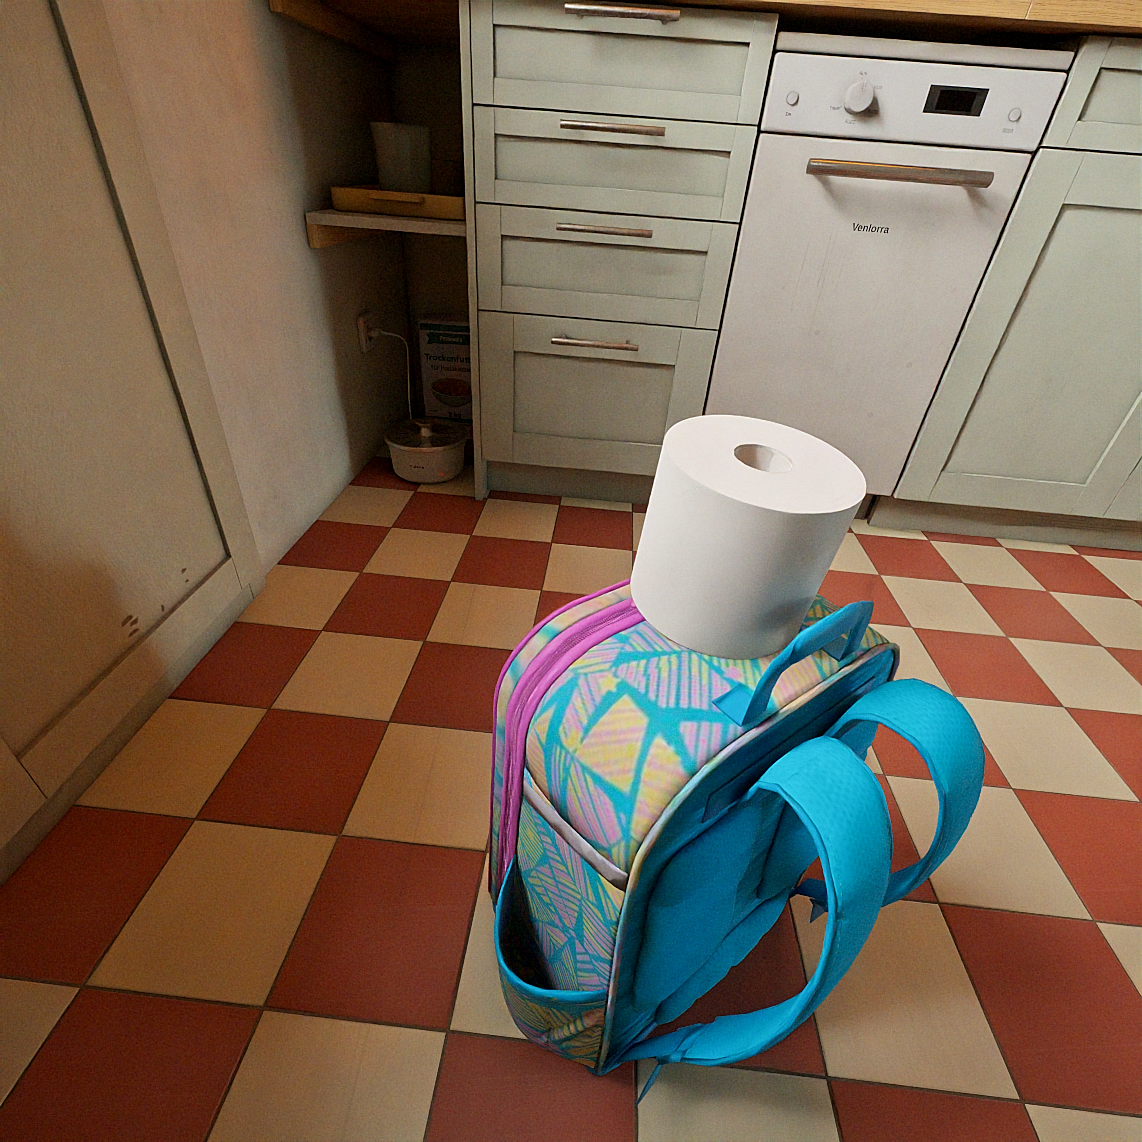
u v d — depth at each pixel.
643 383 1.210
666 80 0.939
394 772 0.762
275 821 0.696
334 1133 0.478
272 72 0.963
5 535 0.570
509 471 1.402
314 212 1.102
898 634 1.068
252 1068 0.509
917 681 0.381
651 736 0.337
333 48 1.146
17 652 0.594
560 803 0.379
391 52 1.361
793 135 0.965
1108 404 1.160
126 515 0.714
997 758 0.846
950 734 0.352
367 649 0.946
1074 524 1.363
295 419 1.141
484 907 0.631
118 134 0.642
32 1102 0.482
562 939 0.457
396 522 1.279
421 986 0.567
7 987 0.545
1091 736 0.892
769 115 0.946
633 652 0.383
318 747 0.785
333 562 1.139
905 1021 0.569
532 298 1.128
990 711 0.922
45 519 0.610
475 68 0.943
